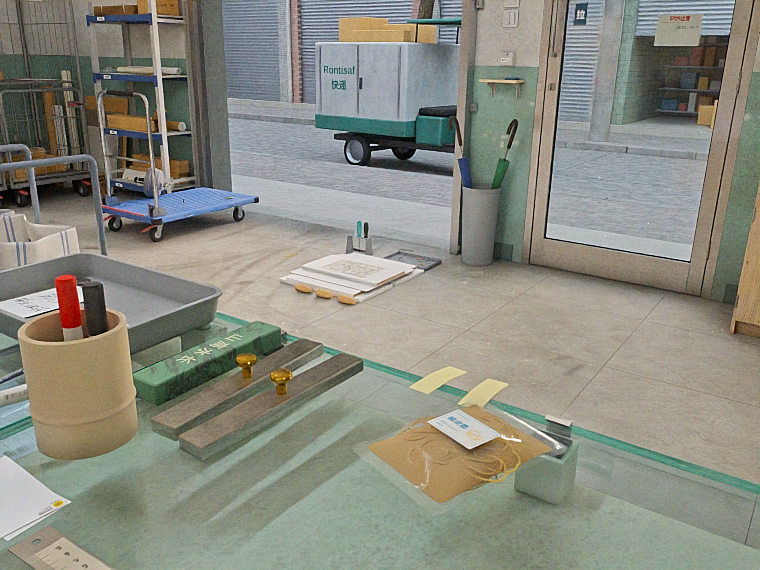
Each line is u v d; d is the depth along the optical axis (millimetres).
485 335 2882
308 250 4094
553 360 2654
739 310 2878
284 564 529
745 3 2960
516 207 3835
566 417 2233
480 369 2567
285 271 3690
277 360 713
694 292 3396
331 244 4232
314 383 664
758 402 2352
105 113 5783
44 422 547
